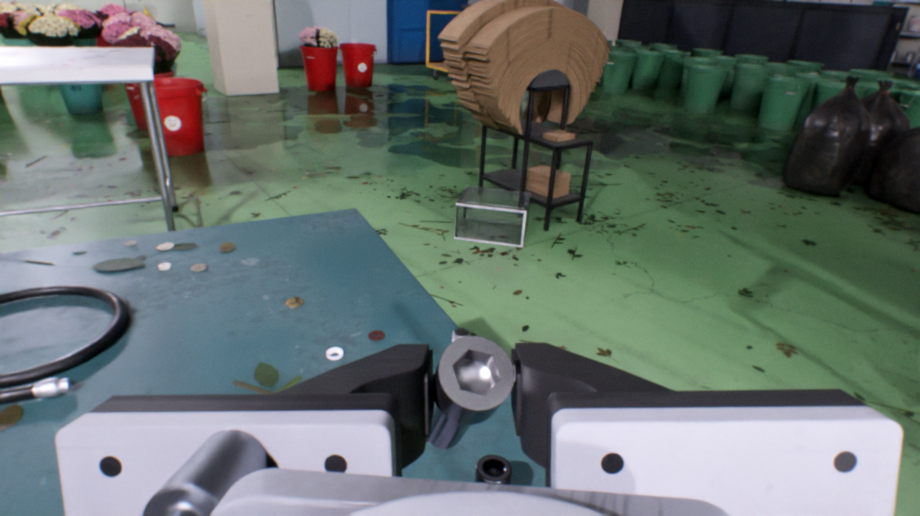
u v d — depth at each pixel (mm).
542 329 2166
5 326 701
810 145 3720
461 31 2774
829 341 2183
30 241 2648
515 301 2350
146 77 2179
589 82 3150
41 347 666
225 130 4696
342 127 4982
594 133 5227
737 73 6646
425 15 9077
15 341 674
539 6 2914
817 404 73
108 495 72
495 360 131
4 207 3002
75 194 3221
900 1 11130
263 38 5998
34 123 4615
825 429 69
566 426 69
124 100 5582
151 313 743
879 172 3704
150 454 71
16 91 5734
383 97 6369
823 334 2227
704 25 9561
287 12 7936
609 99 6944
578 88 3116
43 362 641
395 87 7014
